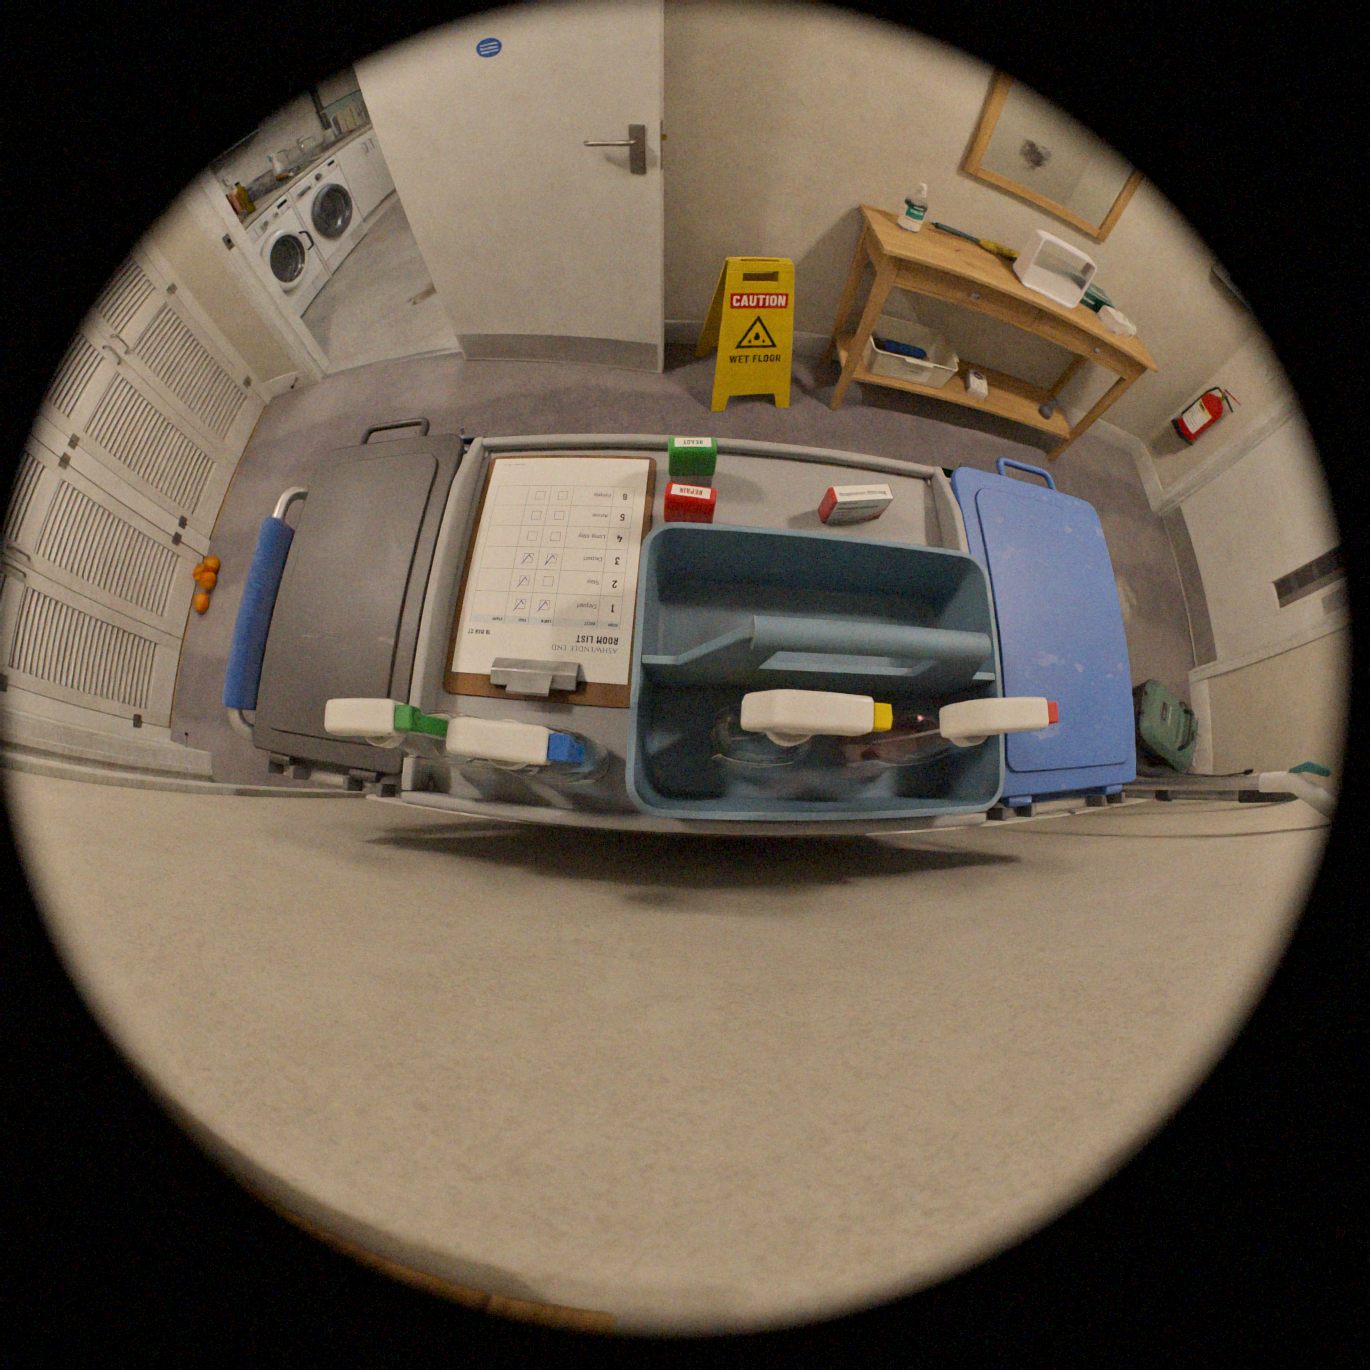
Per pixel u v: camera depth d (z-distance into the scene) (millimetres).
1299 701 764
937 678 464
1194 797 736
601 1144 121
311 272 1878
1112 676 537
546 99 637
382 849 626
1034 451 1742
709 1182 100
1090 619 556
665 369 1775
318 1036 144
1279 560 891
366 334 1894
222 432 1546
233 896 269
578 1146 118
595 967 319
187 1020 99
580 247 1196
